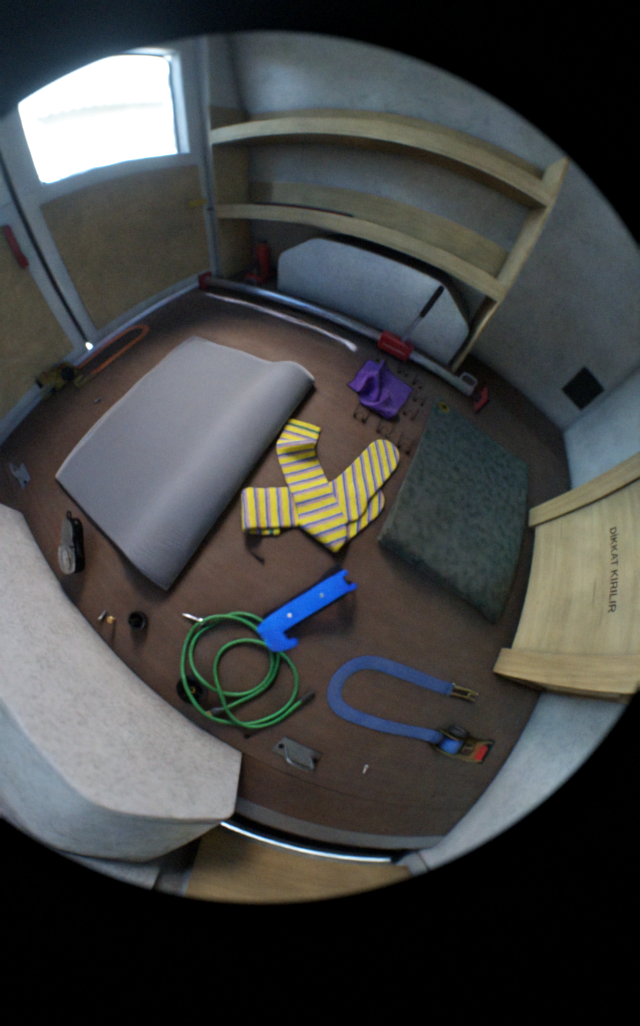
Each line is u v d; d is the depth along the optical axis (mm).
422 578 387
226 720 278
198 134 340
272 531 433
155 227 568
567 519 287
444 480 475
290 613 355
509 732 167
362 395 584
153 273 708
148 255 636
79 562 366
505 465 488
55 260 396
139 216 493
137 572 398
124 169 321
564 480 469
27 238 280
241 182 584
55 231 330
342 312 786
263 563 411
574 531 253
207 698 298
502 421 571
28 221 247
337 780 203
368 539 427
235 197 630
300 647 344
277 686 311
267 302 808
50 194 234
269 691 307
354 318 769
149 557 378
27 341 474
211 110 241
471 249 413
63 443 528
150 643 339
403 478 483
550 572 279
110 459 496
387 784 180
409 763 200
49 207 261
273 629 265
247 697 297
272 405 519
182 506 414
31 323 454
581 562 203
